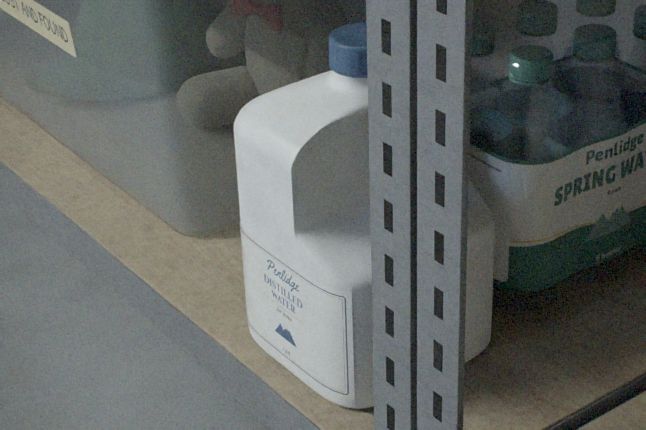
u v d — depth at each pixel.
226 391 1.182
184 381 1.196
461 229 0.752
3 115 1.439
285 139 0.934
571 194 1.053
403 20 0.731
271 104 0.964
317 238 0.951
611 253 1.111
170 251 1.193
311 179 0.937
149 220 1.240
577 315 1.090
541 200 1.036
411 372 0.846
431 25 0.713
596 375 1.021
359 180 0.964
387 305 0.841
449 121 0.728
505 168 1.027
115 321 1.279
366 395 0.982
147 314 1.171
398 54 0.745
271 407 1.032
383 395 0.882
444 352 0.807
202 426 1.142
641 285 1.124
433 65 0.723
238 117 0.979
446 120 0.729
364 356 0.965
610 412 0.984
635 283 1.127
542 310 1.097
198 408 1.163
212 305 1.118
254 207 0.987
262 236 0.991
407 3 0.723
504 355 1.047
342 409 0.996
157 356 1.229
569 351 1.048
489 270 1.010
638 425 0.970
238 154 0.984
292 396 1.011
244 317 1.102
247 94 1.364
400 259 0.812
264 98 0.977
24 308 1.303
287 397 1.011
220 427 1.140
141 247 1.200
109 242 1.209
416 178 0.779
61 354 1.237
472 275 0.995
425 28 0.718
